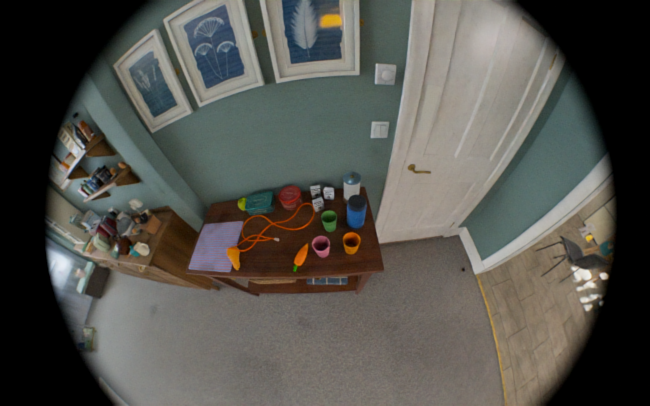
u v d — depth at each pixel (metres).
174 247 0.982
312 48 0.403
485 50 0.322
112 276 1.486
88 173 0.525
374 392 0.880
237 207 0.962
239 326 1.256
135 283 1.455
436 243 1.630
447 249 1.571
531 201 0.718
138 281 1.479
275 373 1.010
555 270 1.078
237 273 0.702
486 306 1.130
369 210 0.871
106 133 0.339
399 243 1.679
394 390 0.867
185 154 0.689
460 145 0.746
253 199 0.902
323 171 0.903
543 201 0.615
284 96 0.554
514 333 0.879
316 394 0.901
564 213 0.452
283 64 0.440
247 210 0.870
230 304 1.385
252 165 0.826
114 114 0.302
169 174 0.709
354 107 0.612
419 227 1.482
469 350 0.934
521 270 1.239
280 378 0.984
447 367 0.896
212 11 0.225
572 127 0.300
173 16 0.179
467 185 1.026
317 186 0.902
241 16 0.264
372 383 0.930
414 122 0.658
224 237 0.827
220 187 0.929
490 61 0.352
